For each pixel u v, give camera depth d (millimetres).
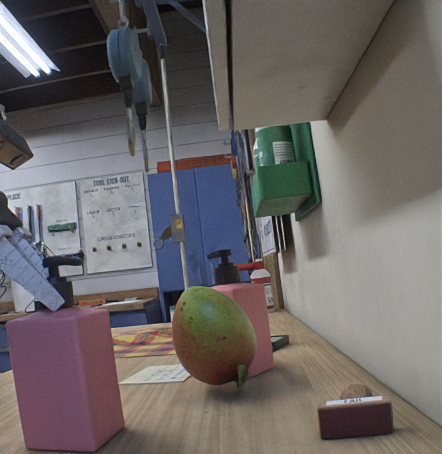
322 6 344
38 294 415
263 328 673
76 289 3627
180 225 1676
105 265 3624
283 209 949
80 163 3739
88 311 440
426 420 362
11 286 3297
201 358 527
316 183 767
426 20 297
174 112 3772
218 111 569
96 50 3042
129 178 3697
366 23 377
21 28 2180
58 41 2628
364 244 544
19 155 471
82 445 387
